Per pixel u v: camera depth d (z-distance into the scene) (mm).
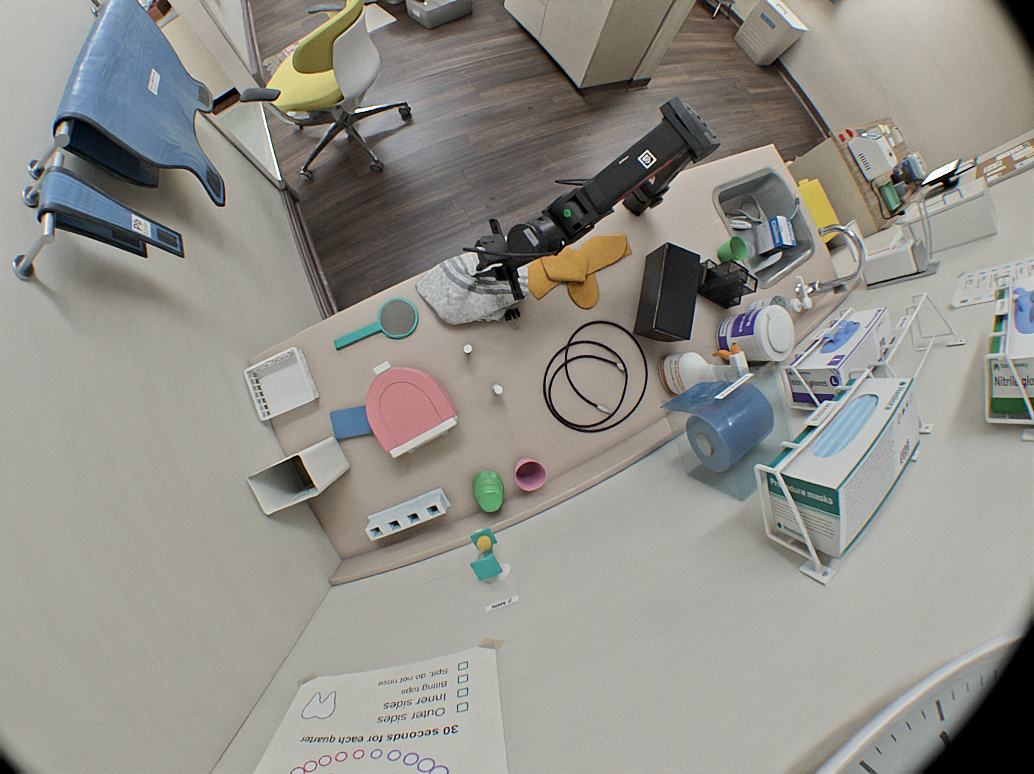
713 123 1802
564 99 1792
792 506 214
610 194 499
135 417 373
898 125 1037
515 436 760
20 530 119
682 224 808
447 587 506
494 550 578
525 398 768
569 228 559
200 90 678
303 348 775
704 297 791
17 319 197
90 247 356
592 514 553
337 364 772
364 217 1714
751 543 280
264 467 653
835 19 994
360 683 302
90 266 352
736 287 719
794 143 1815
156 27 436
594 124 1777
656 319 674
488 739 182
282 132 1768
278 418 760
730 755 73
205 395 568
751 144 1795
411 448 665
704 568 293
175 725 132
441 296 751
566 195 538
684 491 468
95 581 181
